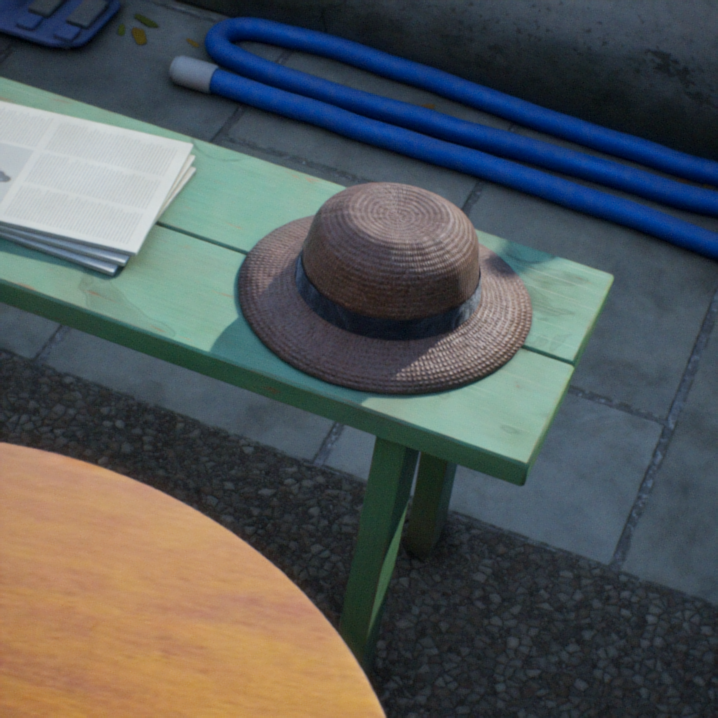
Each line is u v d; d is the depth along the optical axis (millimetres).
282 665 1535
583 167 2879
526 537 2332
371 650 2086
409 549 2289
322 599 2217
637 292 2713
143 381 2457
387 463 1872
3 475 1654
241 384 1849
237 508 2310
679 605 2273
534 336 1916
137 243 1924
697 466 2459
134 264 1927
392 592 2238
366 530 1933
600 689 2163
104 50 3017
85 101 2906
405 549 2292
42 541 1603
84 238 1920
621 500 2397
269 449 2396
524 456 1785
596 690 2161
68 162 2012
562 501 2384
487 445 1790
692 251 2802
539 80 2989
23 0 3048
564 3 2888
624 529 2361
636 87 2932
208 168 2062
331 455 2397
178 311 1881
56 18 3029
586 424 2494
